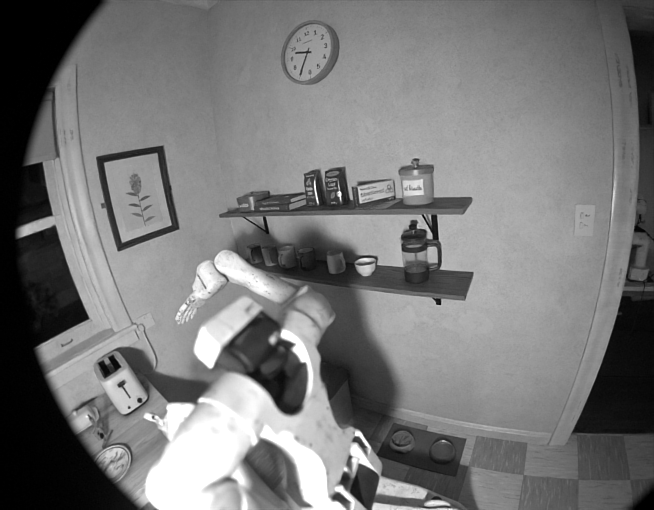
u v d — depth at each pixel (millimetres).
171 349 1237
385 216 1177
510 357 1129
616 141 707
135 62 943
